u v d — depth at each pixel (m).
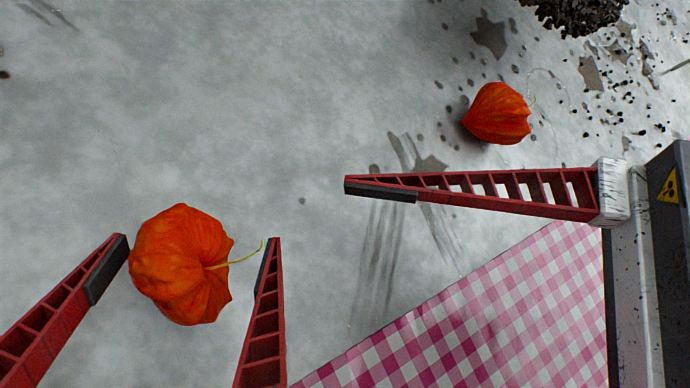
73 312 0.161
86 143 0.240
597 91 0.458
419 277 0.307
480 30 0.404
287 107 0.299
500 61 0.405
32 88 0.236
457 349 0.302
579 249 0.380
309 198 0.288
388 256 0.301
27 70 0.238
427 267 0.312
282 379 0.133
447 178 0.202
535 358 0.329
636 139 0.464
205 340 0.239
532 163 0.387
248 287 0.256
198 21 0.288
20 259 0.214
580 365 0.345
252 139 0.282
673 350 0.158
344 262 0.286
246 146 0.279
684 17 0.590
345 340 0.272
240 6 0.304
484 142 0.368
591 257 0.384
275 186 0.280
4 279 0.210
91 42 0.256
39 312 0.157
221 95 0.281
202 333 0.239
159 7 0.279
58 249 0.222
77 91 0.246
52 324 0.150
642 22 0.537
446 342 0.300
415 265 0.308
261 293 0.163
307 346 0.261
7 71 0.234
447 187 0.196
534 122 0.402
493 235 0.345
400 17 0.366
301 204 0.284
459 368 0.299
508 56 0.412
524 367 0.322
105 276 0.178
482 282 0.327
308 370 0.258
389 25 0.359
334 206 0.294
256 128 0.285
